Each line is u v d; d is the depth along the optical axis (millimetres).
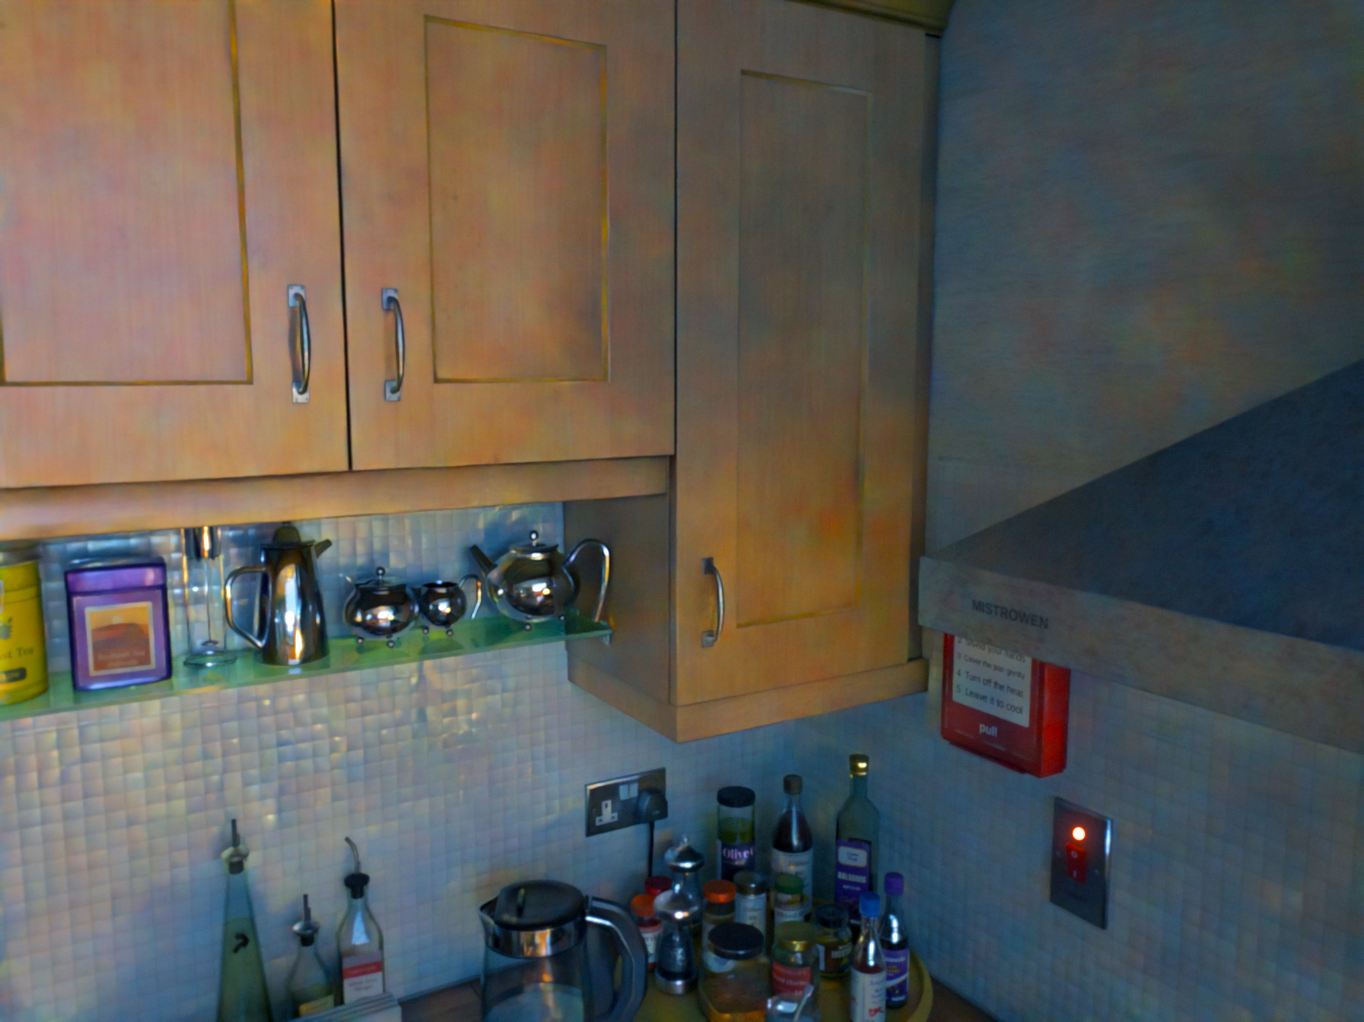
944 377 1564
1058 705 1394
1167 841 1296
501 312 1219
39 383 992
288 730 1466
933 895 1649
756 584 1446
